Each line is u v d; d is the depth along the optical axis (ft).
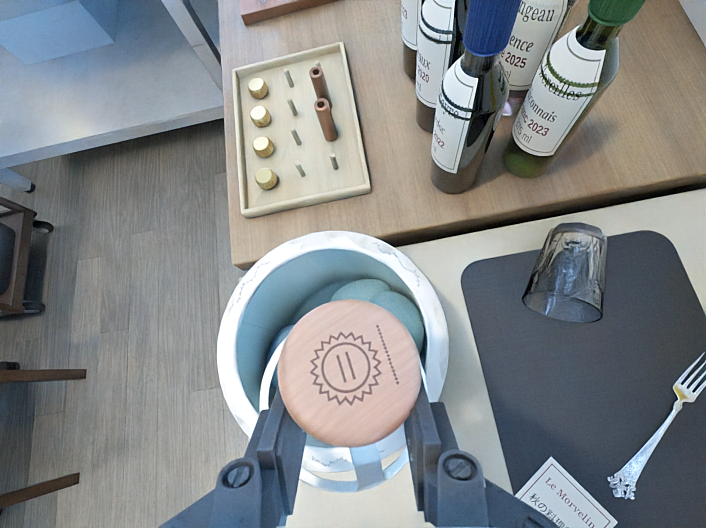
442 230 1.505
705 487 1.132
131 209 4.899
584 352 1.289
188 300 4.398
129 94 4.438
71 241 4.900
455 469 0.338
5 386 4.441
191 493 3.777
